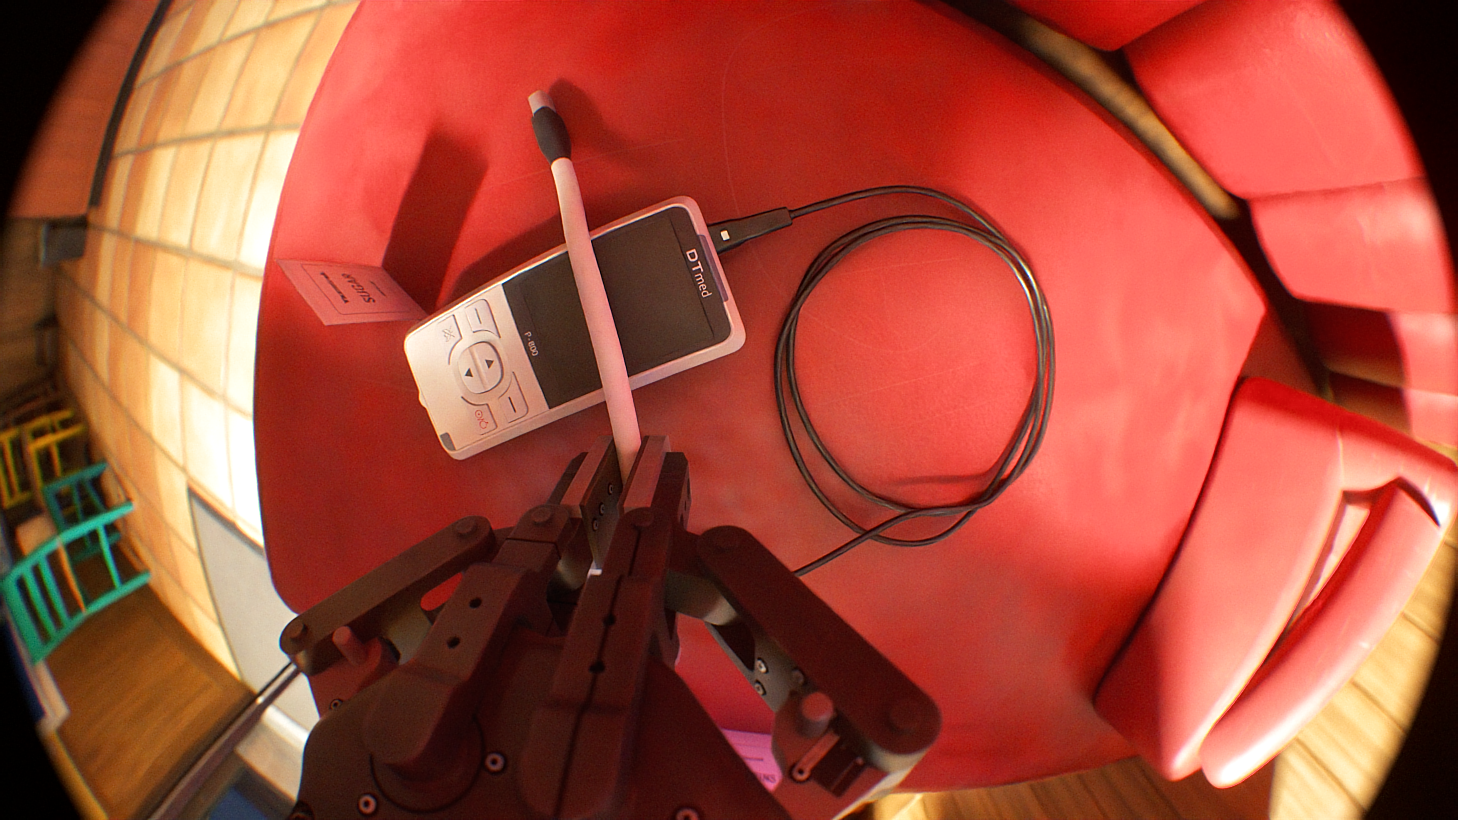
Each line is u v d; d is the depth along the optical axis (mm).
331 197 146
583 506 103
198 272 542
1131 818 289
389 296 143
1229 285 155
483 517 96
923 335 167
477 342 137
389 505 183
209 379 608
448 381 139
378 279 145
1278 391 134
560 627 91
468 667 55
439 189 149
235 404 630
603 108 144
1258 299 156
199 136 445
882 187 143
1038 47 203
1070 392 173
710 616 91
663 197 154
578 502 103
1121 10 76
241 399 623
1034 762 246
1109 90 198
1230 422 168
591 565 112
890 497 183
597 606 68
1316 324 127
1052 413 175
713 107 145
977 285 162
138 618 645
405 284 159
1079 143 143
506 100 141
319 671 58
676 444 177
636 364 139
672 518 104
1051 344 164
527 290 133
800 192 154
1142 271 157
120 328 543
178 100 380
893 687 57
